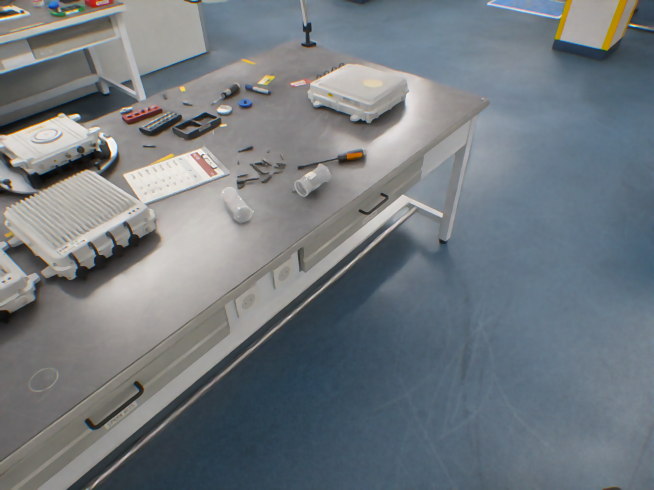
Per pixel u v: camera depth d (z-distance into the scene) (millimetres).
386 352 2093
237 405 1913
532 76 4263
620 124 3591
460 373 2010
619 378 1984
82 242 1261
